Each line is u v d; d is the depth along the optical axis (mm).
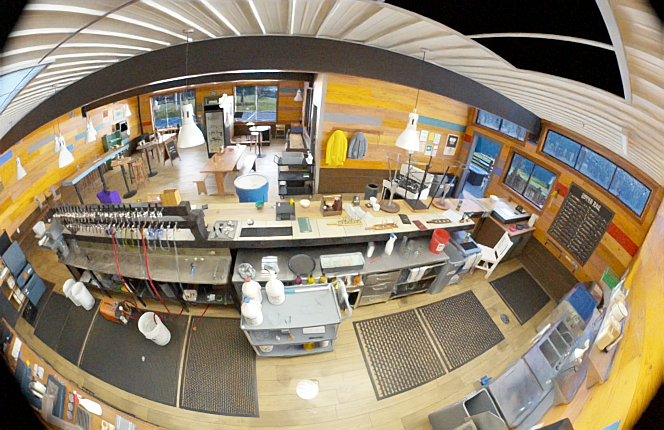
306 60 1856
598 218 1788
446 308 2678
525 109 2701
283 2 891
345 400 1566
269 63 1786
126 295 1926
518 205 3516
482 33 773
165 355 1499
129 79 1333
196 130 1562
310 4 937
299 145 6384
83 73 855
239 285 1947
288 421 1289
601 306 1231
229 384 1494
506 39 699
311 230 2369
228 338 1976
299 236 2258
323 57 1874
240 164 6543
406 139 2029
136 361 1240
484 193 4807
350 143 4702
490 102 2514
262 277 1972
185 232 2012
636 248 886
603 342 371
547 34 412
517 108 2659
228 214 2427
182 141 1489
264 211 2584
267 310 1630
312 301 1785
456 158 5726
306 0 873
